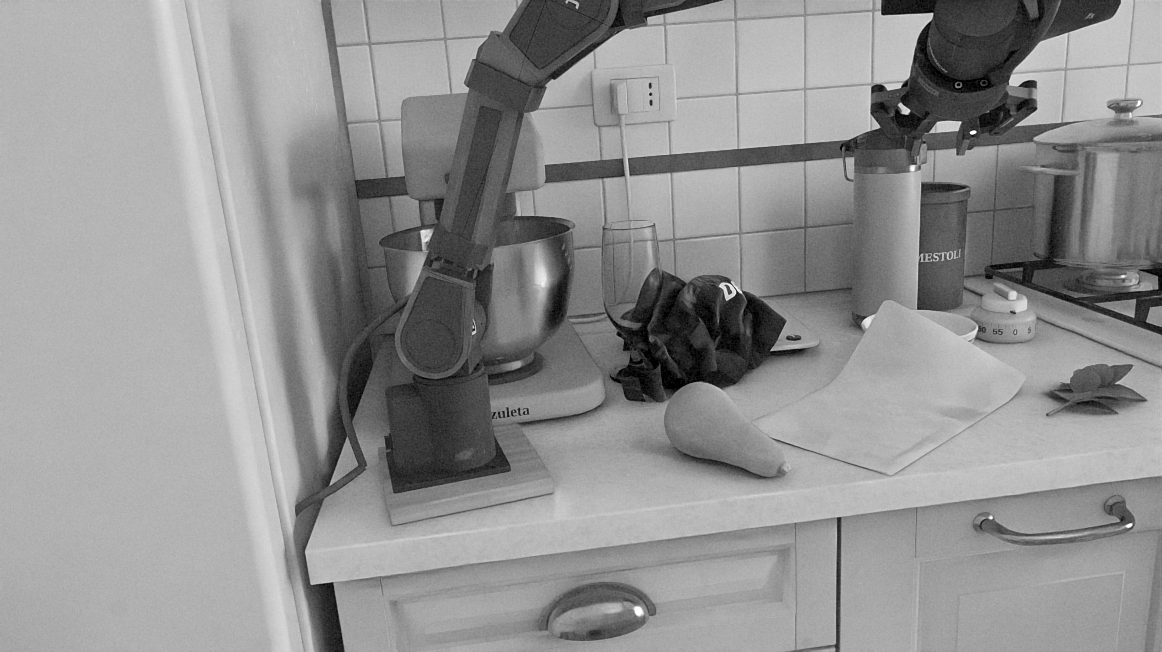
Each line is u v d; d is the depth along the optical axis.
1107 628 0.830
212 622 0.636
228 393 0.595
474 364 0.739
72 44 0.526
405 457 0.728
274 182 0.758
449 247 0.687
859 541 0.768
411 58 1.156
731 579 0.764
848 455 0.756
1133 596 0.829
